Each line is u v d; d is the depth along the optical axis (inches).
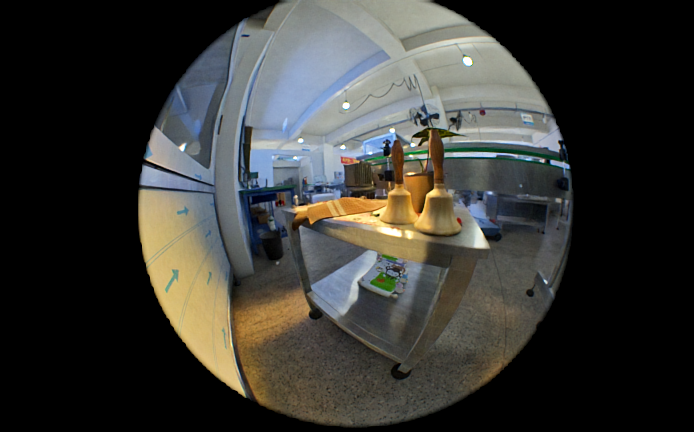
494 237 42.88
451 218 6.27
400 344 10.68
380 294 21.12
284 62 52.99
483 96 58.08
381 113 150.16
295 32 26.73
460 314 17.50
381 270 28.18
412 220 8.63
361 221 10.32
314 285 24.51
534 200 30.23
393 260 32.02
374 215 11.37
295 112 139.53
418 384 5.92
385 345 10.95
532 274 12.35
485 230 46.68
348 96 121.73
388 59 53.24
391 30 31.03
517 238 35.81
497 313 11.74
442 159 6.45
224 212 28.72
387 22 24.15
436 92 87.50
